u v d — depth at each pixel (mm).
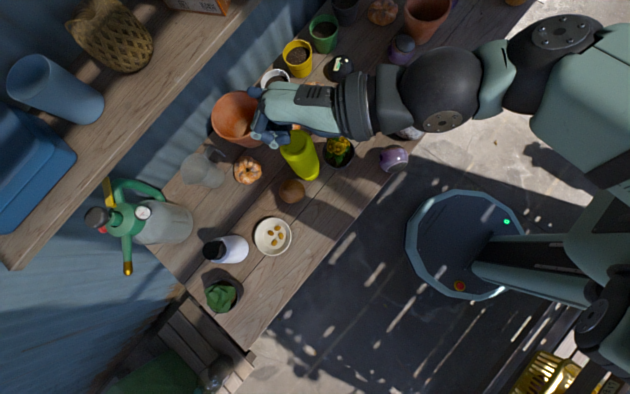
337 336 1438
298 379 1428
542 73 174
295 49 811
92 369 1338
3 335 747
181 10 439
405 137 727
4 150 368
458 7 814
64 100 371
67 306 881
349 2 811
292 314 1491
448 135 1542
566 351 1150
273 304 737
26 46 411
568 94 162
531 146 1467
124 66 403
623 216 404
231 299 675
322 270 1510
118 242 893
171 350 1422
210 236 798
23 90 372
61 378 1155
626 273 356
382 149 770
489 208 1214
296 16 850
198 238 802
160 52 434
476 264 1130
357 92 224
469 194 1238
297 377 1430
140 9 456
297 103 249
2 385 896
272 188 797
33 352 893
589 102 155
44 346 918
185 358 1429
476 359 1328
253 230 783
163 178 841
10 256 406
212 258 620
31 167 368
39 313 801
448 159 1518
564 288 667
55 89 355
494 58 194
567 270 681
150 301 1360
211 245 626
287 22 824
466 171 1493
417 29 740
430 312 1394
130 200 800
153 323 1595
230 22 425
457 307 1380
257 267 762
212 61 710
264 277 754
